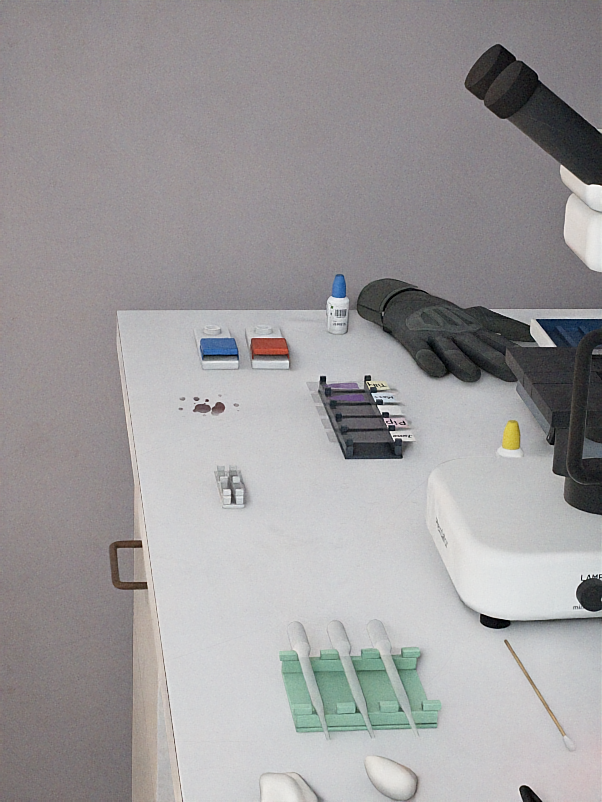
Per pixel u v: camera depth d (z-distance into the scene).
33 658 2.194
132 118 1.998
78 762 2.247
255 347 1.860
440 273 2.099
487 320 1.961
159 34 1.972
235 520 1.523
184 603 1.382
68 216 2.025
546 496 1.436
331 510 1.549
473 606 1.361
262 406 1.768
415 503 1.568
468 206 2.077
